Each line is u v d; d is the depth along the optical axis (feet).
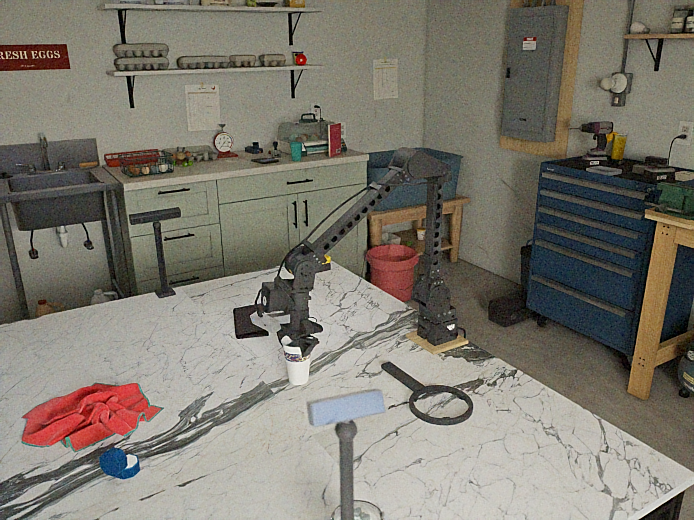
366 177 12.547
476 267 14.423
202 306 6.644
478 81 13.343
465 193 14.407
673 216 7.929
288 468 4.101
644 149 10.257
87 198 10.033
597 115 10.919
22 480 4.016
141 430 4.522
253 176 11.213
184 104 12.062
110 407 4.673
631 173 9.536
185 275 11.083
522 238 13.079
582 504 3.755
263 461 4.173
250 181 11.211
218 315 6.419
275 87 12.959
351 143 14.365
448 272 14.131
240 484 3.958
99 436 4.429
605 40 10.506
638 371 9.021
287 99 13.184
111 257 11.972
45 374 5.306
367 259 12.652
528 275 12.182
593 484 3.923
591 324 10.038
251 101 12.771
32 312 11.709
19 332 6.089
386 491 3.882
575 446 4.291
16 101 10.543
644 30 9.472
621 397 9.129
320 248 4.846
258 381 5.160
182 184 10.557
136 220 6.508
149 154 11.825
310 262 4.760
